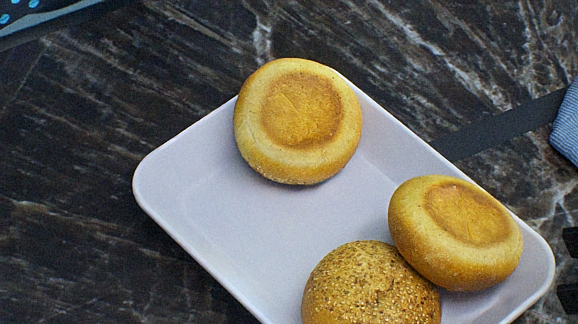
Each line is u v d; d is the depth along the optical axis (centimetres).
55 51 88.9
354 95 82.0
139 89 86.8
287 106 80.5
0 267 78.8
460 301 76.7
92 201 81.6
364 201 81.0
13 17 90.3
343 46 88.8
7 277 78.3
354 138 80.7
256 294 76.2
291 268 78.2
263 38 89.3
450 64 87.8
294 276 77.8
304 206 80.8
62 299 77.4
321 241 79.3
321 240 79.3
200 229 79.9
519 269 76.9
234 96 86.4
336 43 89.0
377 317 72.1
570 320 76.2
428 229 72.3
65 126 85.1
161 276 78.3
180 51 88.7
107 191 82.0
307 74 81.5
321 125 80.3
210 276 78.3
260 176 82.2
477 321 75.5
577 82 85.9
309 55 88.4
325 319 72.7
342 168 80.5
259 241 79.3
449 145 83.8
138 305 77.1
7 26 96.7
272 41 89.2
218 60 88.2
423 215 72.8
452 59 88.1
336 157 79.7
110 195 81.8
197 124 81.8
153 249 79.4
